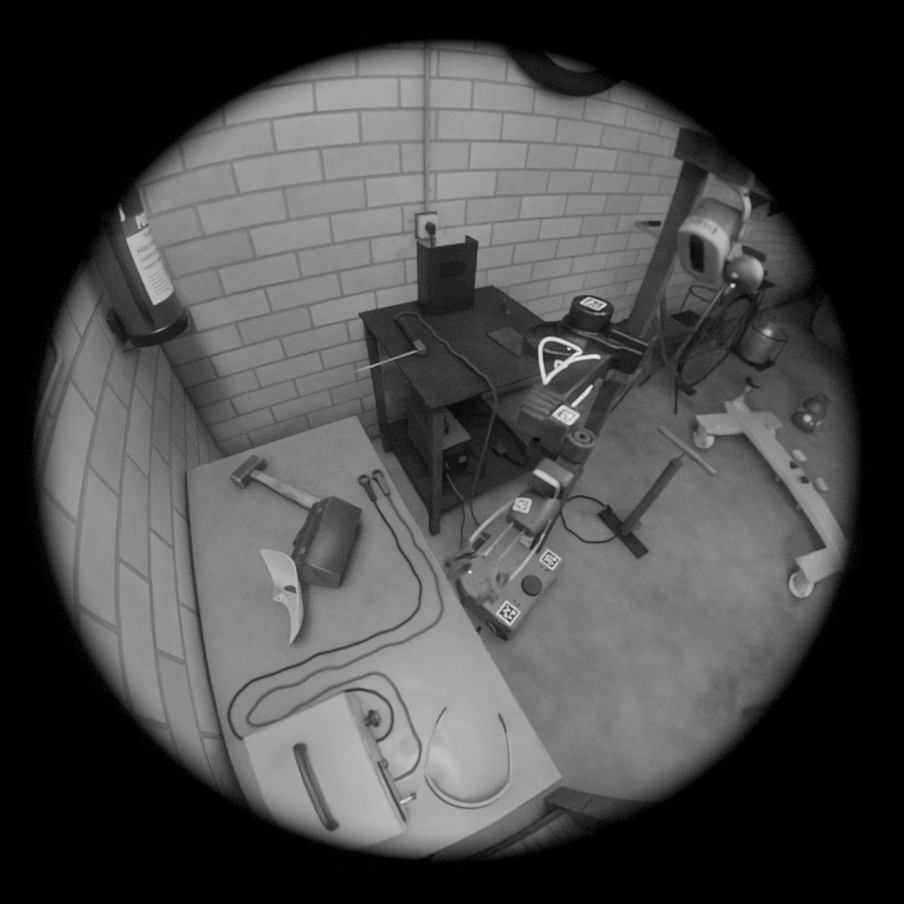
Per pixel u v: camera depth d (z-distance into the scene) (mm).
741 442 1989
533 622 1305
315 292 1253
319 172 996
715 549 1516
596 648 1242
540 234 1533
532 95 1088
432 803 512
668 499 1699
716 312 1794
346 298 1326
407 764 551
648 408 2157
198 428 1262
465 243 1175
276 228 1049
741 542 1539
